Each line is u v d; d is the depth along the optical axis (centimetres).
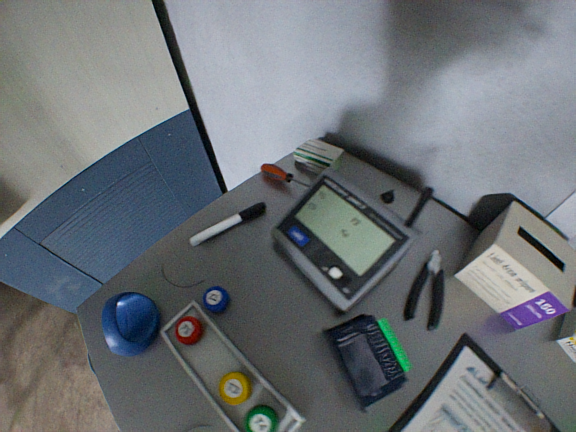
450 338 22.9
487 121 21.6
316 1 25.5
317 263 26.2
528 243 19.2
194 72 66.1
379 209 23.8
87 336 26.5
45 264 70.3
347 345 21.5
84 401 87.1
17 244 57.7
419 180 36.3
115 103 58.5
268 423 18.8
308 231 27.5
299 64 37.4
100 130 60.5
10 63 29.7
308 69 36.9
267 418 19.1
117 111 60.7
